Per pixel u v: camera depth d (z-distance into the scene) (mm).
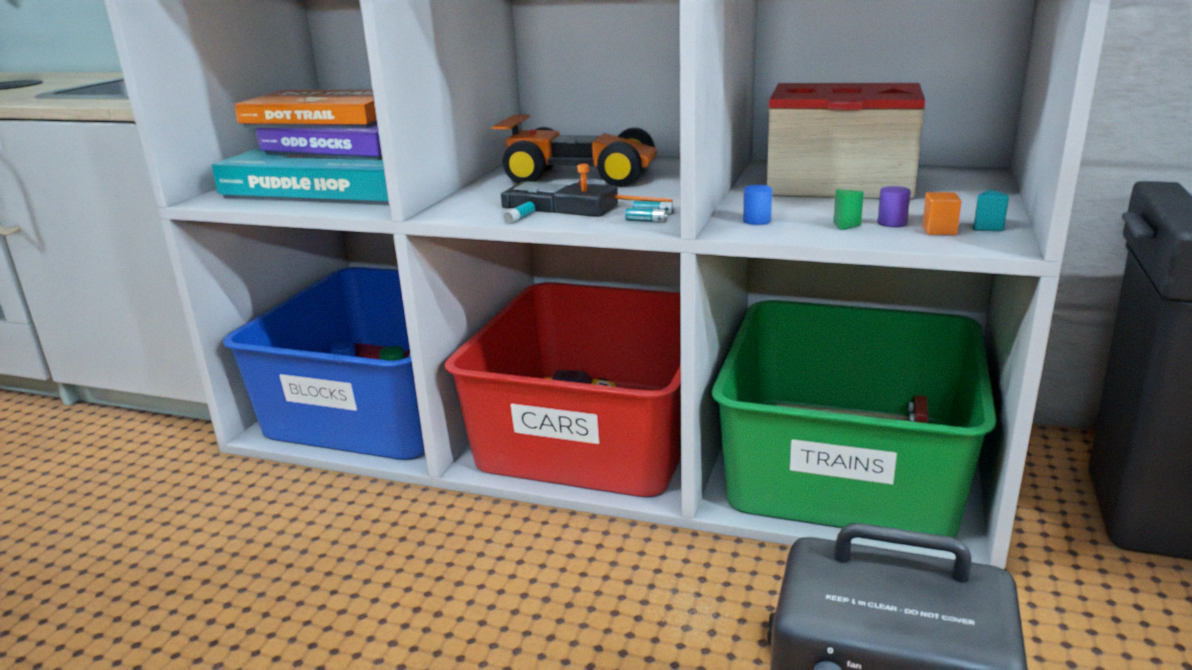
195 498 1256
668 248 992
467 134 1230
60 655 982
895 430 1011
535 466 1214
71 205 1317
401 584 1068
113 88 1474
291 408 1313
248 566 1111
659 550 1105
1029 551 1073
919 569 700
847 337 1324
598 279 1472
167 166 1198
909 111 1038
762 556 1086
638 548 1111
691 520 1136
